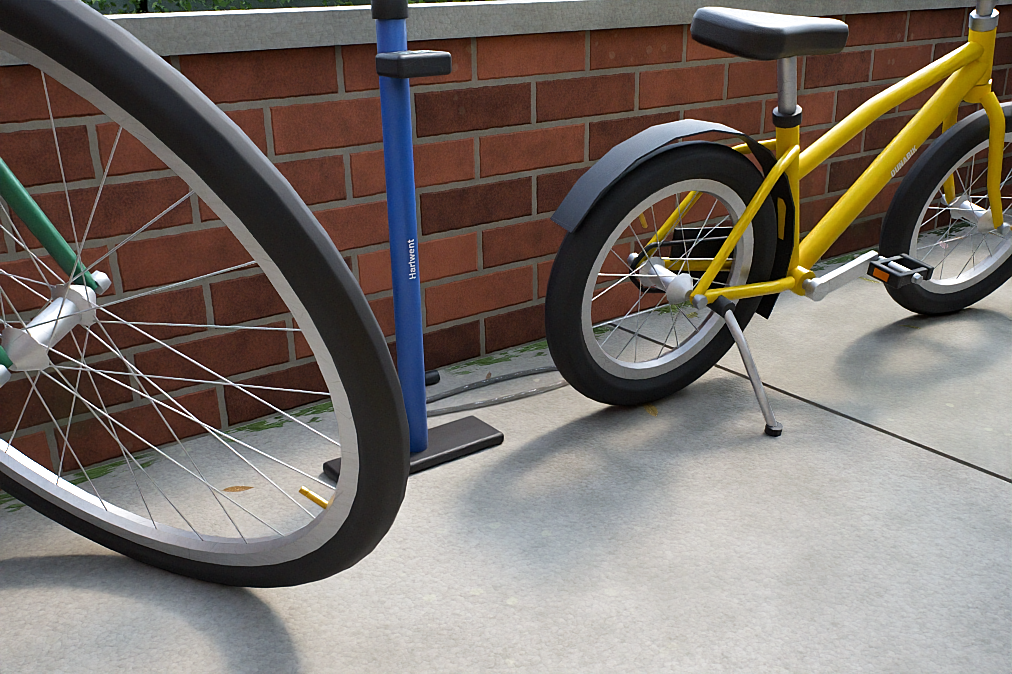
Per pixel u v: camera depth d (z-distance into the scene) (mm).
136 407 1286
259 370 1378
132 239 1222
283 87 1283
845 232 2130
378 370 683
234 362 1352
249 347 1359
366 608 977
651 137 1212
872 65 2020
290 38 1255
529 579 1018
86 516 1043
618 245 1730
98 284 867
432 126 1435
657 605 971
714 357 1444
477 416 1400
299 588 1011
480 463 1264
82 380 1234
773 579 1009
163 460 1290
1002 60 2314
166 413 1314
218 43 1203
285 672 888
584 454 1282
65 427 1238
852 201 1470
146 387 1287
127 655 915
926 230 2324
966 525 1099
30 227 826
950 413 1378
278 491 1205
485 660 898
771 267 1417
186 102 588
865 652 898
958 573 1012
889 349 1615
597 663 891
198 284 1290
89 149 1162
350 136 1360
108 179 1185
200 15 1181
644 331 1721
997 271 1768
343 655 909
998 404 1403
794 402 1424
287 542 912
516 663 894
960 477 1204
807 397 1439
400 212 1149
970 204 1630
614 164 1194
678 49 1684
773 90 1859
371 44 1340
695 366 1433
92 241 1194
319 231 632
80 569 1053
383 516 797
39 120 1122
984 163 2397
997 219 1618
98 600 999
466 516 1140
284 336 1387
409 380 1226
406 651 913
